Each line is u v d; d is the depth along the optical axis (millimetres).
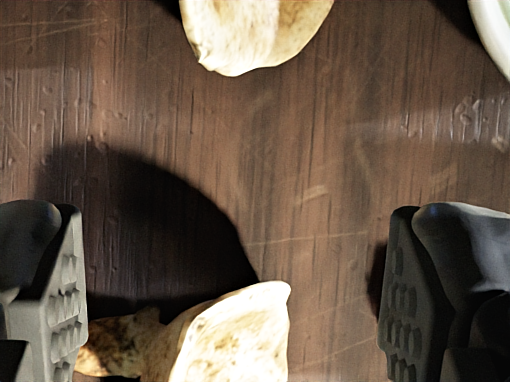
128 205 301
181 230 302
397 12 287
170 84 294
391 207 297
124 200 301
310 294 303
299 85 292
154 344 276
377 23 288
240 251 302
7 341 95
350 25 289
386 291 118
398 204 297
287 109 294
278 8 277
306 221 299
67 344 111
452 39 288
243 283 304
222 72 274
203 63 260
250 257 302
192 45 255
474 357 90
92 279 306
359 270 301
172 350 262
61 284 110
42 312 101
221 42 259
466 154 294
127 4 291
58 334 107
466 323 97
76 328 120
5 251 107
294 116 294
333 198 298
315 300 304
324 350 306
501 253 105
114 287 306
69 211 117
